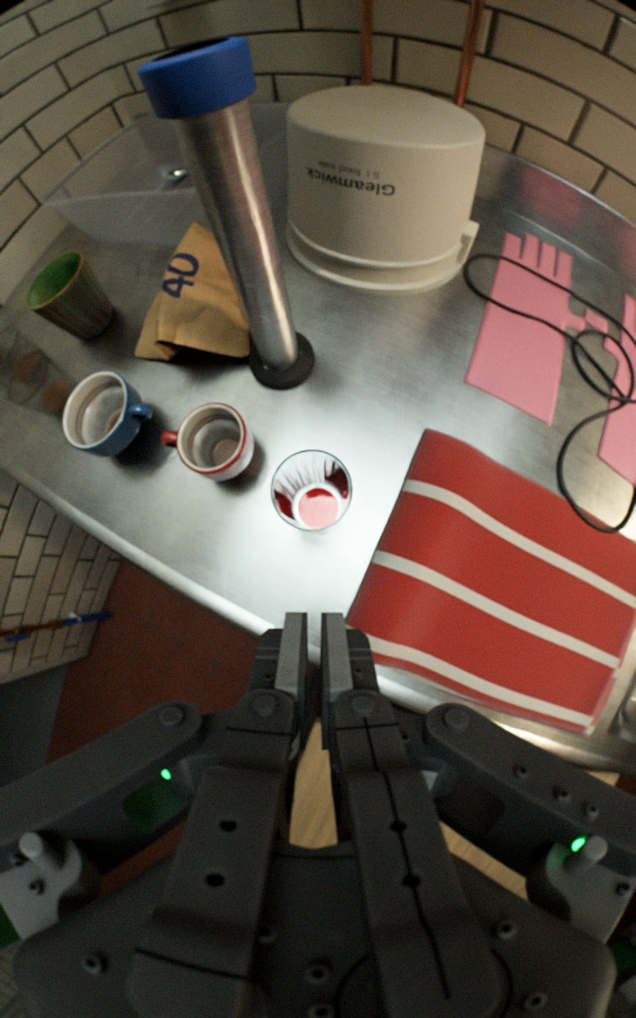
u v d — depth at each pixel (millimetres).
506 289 349
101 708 1209
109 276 383
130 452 351
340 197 244
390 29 131
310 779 344
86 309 323
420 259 309
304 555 332
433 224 263
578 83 105
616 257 323
